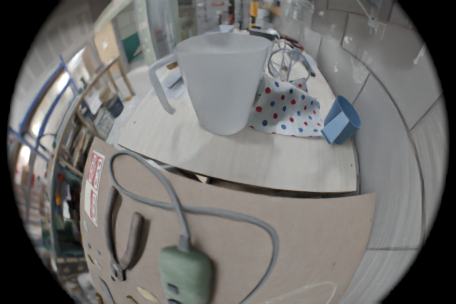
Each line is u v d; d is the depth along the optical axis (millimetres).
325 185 183
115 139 1170
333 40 209
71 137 568
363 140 170
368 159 140
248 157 215
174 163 209
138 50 2920
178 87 307
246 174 201
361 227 57
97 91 2224
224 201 109
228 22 2371
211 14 2239
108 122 1145
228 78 123
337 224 80
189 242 69
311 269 52
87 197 82
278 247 78
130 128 248
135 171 119
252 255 80
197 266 50
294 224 93
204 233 93
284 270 63
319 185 184
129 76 2037
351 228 67
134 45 2531
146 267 56
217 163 210
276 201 107
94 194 89
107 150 131
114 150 131
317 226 87
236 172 203
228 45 173
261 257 78
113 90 1848
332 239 70
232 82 129
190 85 143
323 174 194
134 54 2840
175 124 248
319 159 209
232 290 51
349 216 80
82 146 975
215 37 158
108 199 82
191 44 149
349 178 181
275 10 945
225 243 88
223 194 112
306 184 188
